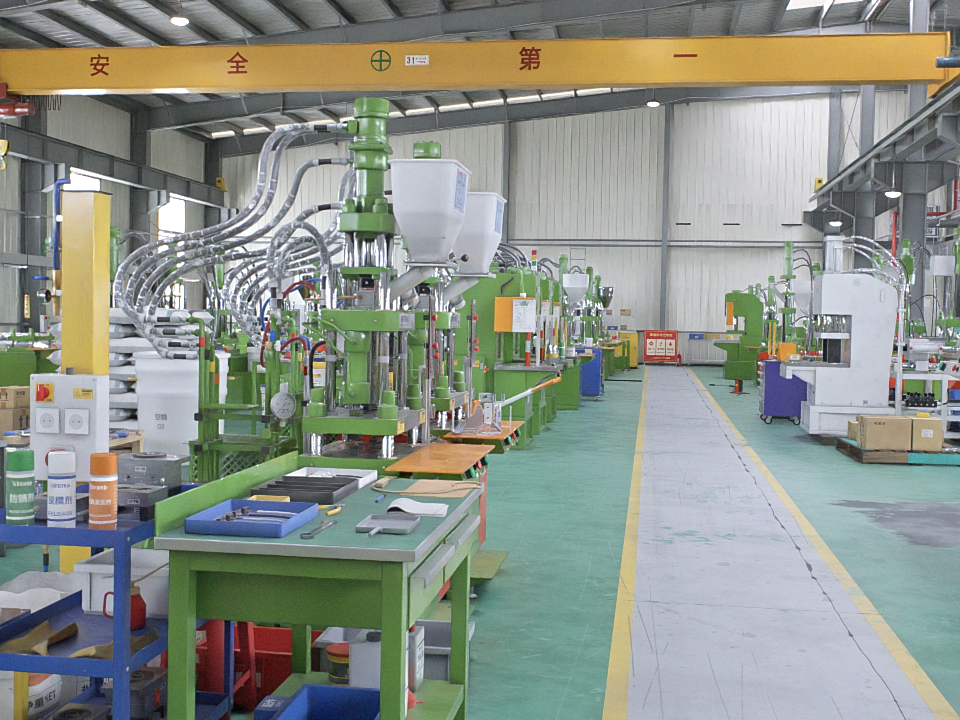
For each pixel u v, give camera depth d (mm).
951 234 29097
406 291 4485
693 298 32317
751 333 25363
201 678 3855
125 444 8262
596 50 18133
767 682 4209
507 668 4318
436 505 3094
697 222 32248
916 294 21660
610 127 32517
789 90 31576
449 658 3759
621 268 32613
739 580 5846
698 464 10474
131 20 22235
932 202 31272
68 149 24982
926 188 21504
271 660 3811
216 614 2728
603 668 4340
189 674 2671
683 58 17931
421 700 3360
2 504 6050
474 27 22776
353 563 2589
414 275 4451
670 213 32354
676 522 7475
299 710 2959
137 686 3154
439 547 3020
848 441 11418
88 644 2966
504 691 4053
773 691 4108
